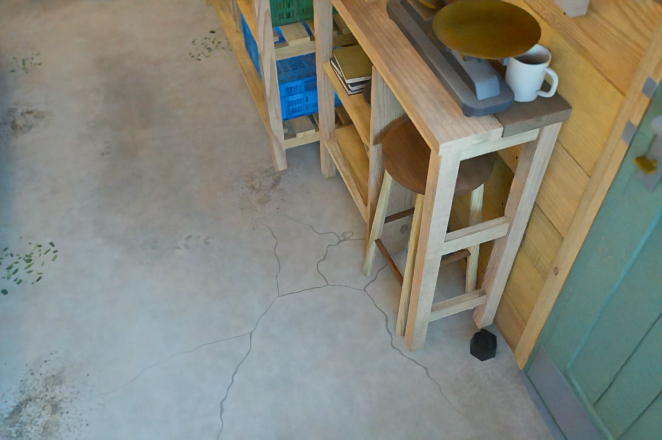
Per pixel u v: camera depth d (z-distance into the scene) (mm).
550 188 1381
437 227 1381
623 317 1266
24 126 2530
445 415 1699
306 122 2261
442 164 1221
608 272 1253
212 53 2827
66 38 2938
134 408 1733
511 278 1691
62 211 2221
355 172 1986
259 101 2346
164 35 2932
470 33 1153
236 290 1983
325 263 2044
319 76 1950
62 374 1806
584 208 1272
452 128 1186
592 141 1195
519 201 1424
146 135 2475
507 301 1754
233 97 2617
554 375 1591
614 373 1352
